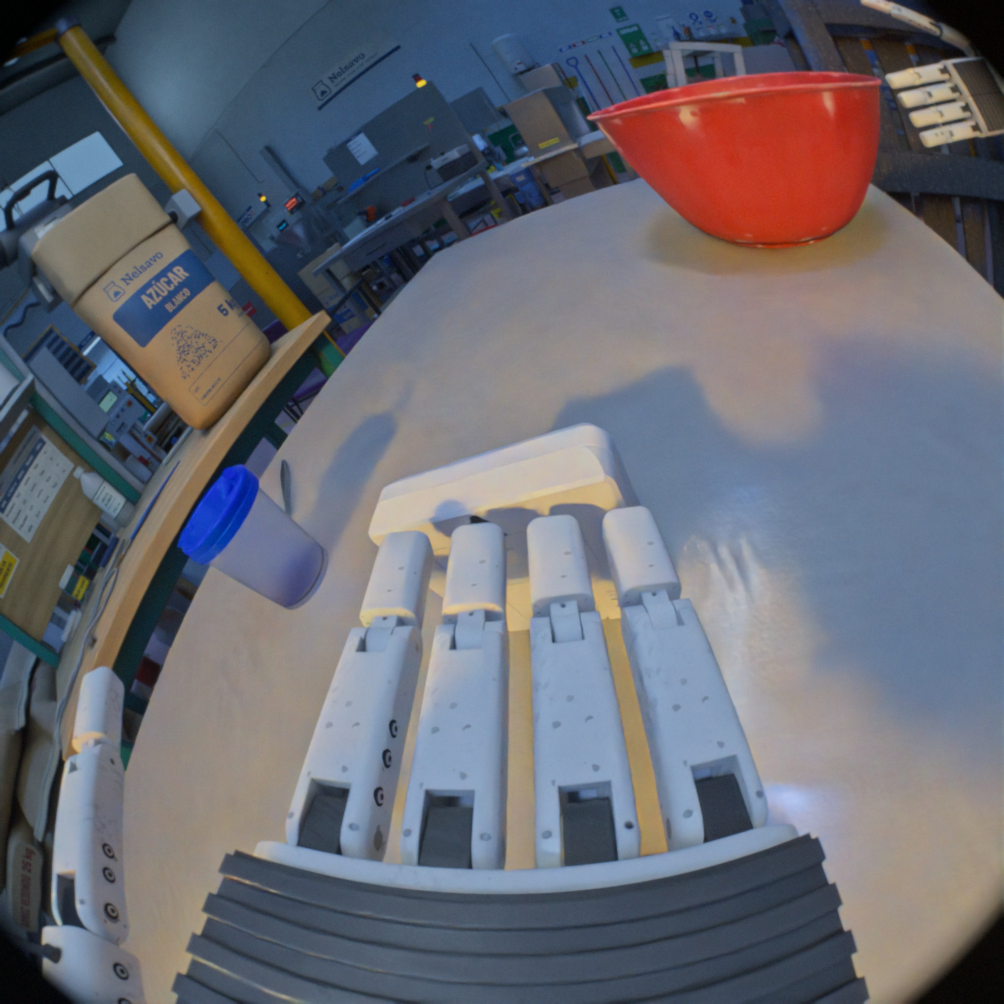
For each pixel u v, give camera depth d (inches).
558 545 4.11
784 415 7.52
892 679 3.88
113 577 20.62
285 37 116.10
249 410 24.35
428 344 18.74
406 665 3.30
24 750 20.43
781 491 6.69
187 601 50.28
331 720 2.71
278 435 42.96
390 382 18.11
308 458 17.76
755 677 5.20
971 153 14.98
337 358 31.41
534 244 21.46
